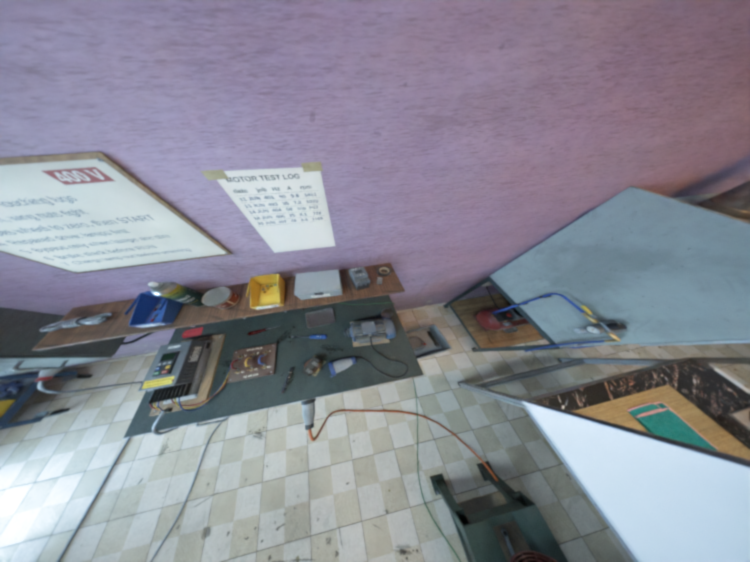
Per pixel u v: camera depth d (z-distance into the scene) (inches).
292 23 7.83
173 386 30.16
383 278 28.09
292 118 10.80
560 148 16.00
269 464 45.48
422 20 8.36
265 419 51.55
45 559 37.03
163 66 8.27
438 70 10.00
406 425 49.97
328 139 12.15
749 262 16.89
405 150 13.74
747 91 14.23
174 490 42.93
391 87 10.31
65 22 6.94
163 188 13.17
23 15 6.68
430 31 8.70
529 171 17.79
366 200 17.51
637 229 22.63
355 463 45.26
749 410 29.96
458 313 67.26
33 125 9.22
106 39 7.41
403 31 8.56
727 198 22.82
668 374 34.18
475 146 14.43
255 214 16.67
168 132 10.39
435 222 22.69
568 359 57.21
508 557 33.23
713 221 18.02
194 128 10.43
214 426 50.76
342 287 27.07
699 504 16.02
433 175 16.24
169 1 6.92
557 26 9.28
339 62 9.10
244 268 24.59
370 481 43.19
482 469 43.41
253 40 8.05
